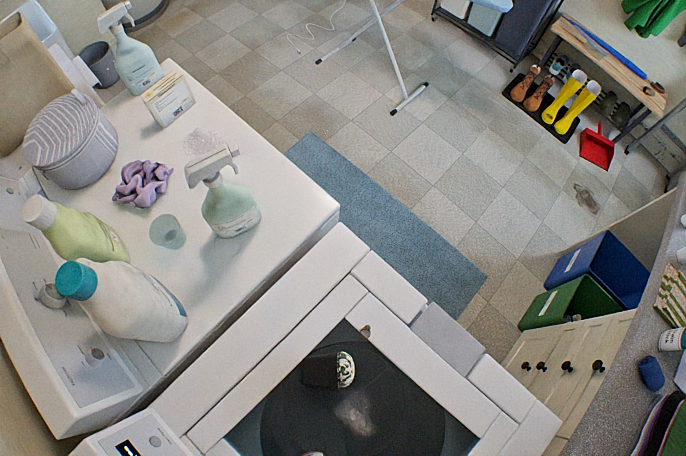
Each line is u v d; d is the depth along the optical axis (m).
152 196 0.720
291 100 1.999
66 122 0.656
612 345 0.793
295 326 0.679
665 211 1.039
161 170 0.751
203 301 0.677
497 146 1.946
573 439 0.608
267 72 2.080
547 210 1.807
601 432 0.592
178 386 0.613
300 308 0.682
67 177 0.688
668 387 0.623
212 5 2.353
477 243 1.718
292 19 2.290
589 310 1.380
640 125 1.980
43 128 0.650
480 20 2.053
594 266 1.537
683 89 1.558
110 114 0.842
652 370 0.597
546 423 0.605
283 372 0.633
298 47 2.175
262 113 1.957
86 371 0.524
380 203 1.769
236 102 1.984
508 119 2.030
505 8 1.147
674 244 0.769
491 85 2.132
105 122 0.734
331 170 1.827
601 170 1.938
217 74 2.068
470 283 1.635
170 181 0.772
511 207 1.802
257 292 0.737
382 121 1.966
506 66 2.218
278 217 0.749
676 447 0.461
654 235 1.145
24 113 0.809
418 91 2.038
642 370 0.616
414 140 1.927
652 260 1.223
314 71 2.094
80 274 0.401
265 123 1.931
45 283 0.598
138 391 0.590
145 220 0.734
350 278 0.705
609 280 1.506
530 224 1.770
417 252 1.683
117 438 0.471
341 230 0.744
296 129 1.922
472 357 0.653
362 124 1.952
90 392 0.495
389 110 1.999
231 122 0.837
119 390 0.552
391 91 2.056
